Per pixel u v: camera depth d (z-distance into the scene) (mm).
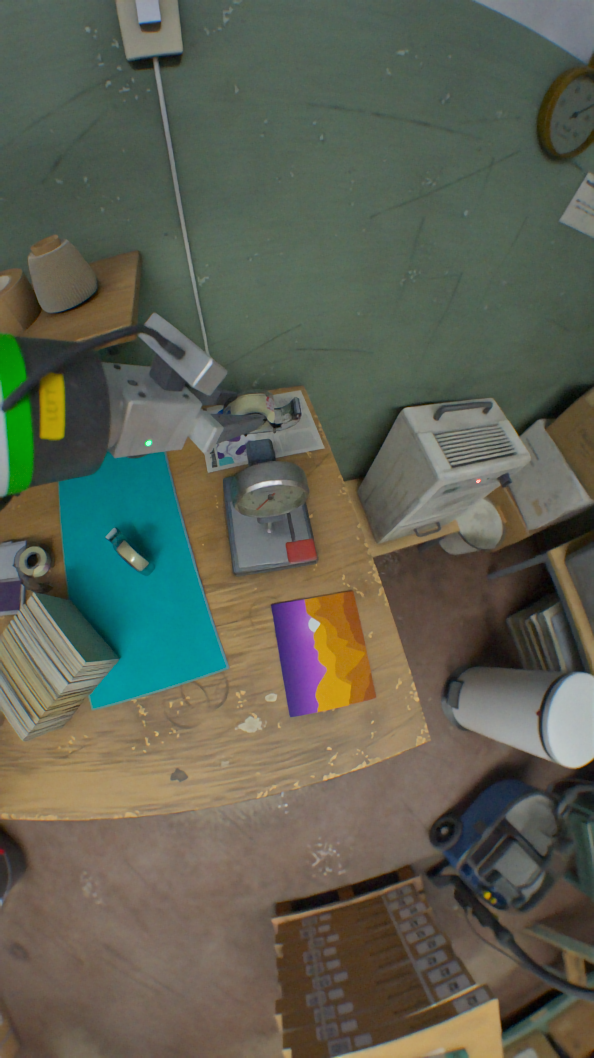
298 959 557
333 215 347
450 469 658
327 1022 324
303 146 252
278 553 474
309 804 1022
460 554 1457
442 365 720
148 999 561
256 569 473
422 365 707
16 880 700
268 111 208
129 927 733
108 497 539
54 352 142
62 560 494
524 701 771
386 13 111
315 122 225
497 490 1323
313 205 329
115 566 490
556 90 148
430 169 286
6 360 117
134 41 111
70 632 369
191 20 108
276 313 497
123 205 270
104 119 174
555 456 982
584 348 720
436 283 484
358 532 529
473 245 408
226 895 841
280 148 251
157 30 107
